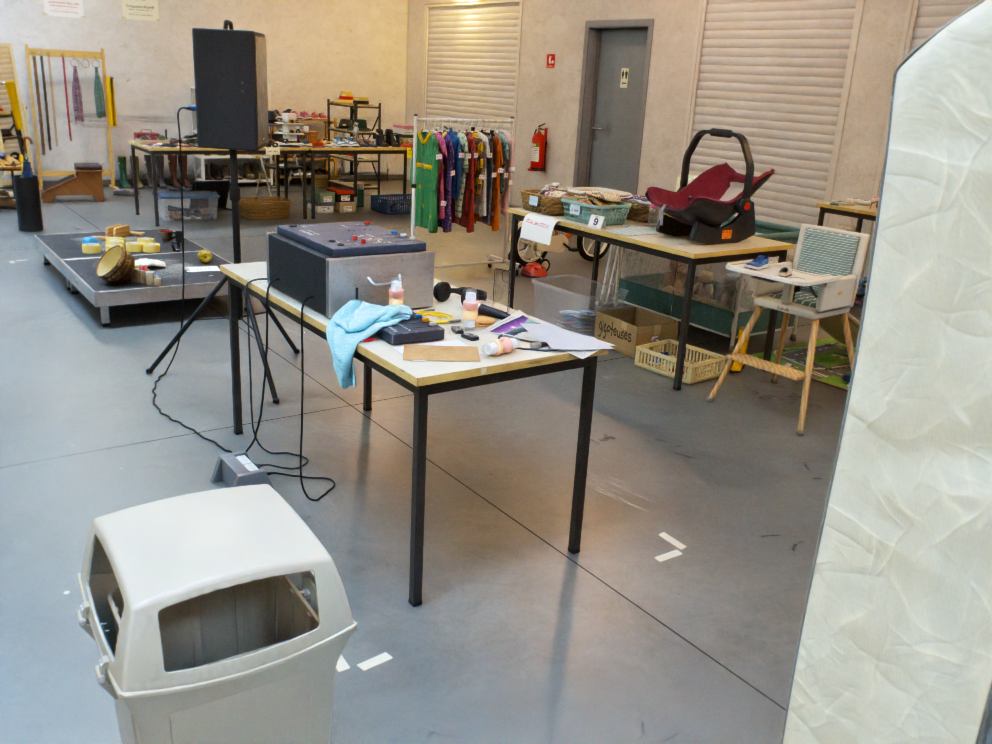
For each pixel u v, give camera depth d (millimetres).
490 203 6933
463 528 3162
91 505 3181
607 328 5397
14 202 9090
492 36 11214
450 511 3280
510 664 2441
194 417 4019
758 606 2781
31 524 3031
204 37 3958
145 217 9034
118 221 8732
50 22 10232
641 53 9351
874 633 1112
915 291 1001
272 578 1904
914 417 1024
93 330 5214
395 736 2153
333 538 3047
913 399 1020
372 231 3253
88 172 9707
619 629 2624
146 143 8616
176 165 11275
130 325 5351
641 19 9065
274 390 4243
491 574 2878
